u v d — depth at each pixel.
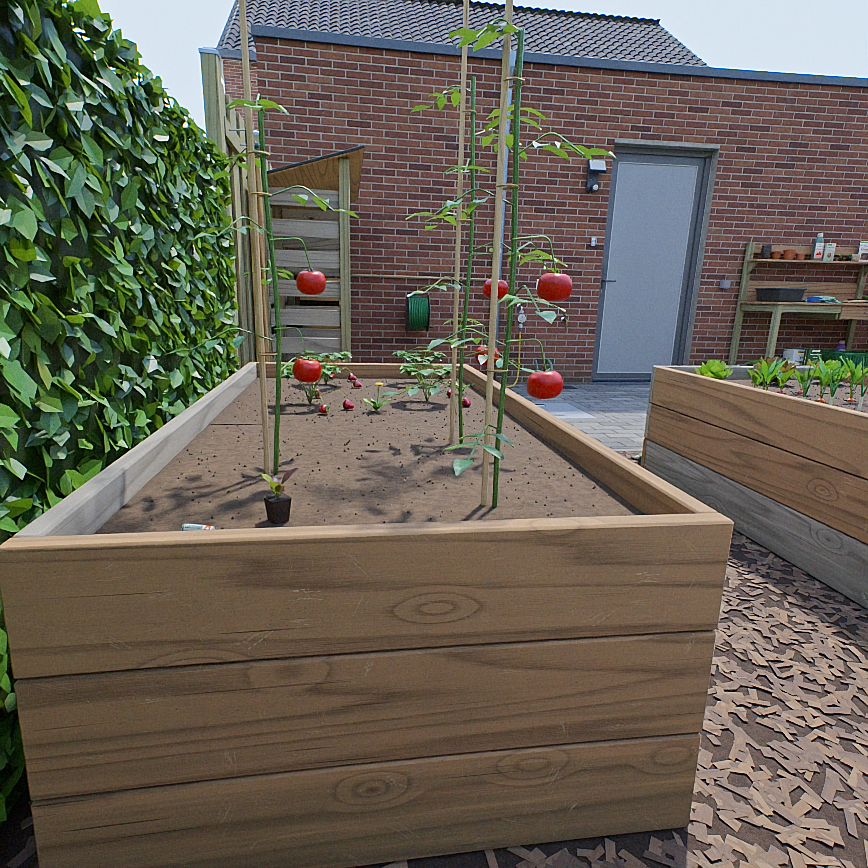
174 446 1.296
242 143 3.006
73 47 1.200
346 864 0.885
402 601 0.794
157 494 1.056
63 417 1.049
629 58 14.611
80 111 1.156
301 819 0.853
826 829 0.990
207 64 2.463
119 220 1.336
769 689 1.327
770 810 1.018
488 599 0.814
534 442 1.509
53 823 0.793
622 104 5.298
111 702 0.764
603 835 0.949
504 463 1.309
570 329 5.731
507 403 1.891
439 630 0.814
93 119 1.269
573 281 5.620
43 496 1.049
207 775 0.812
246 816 0.837
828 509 1.807
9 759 0.882
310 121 4.944
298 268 4.173
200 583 0.744
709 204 5.679
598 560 0.826
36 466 1.026
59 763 0.773
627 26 16.703
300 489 1.104
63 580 0.716
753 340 6.059
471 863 0.908
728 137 5.520
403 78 4.974
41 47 1.063
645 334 6.018
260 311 1.115
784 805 1.034
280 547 0.748
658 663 0.885
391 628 0.801
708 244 5.737
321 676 0.802
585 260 5.588
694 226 5.805
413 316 5.143
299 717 0.812
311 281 1.091
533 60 5.069
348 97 4.944
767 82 5.450
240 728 0.802
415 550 0.779
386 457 1.334
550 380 0.979
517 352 5.709
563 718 0.883
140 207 1.503
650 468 2.834
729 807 1.020
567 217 5.462
